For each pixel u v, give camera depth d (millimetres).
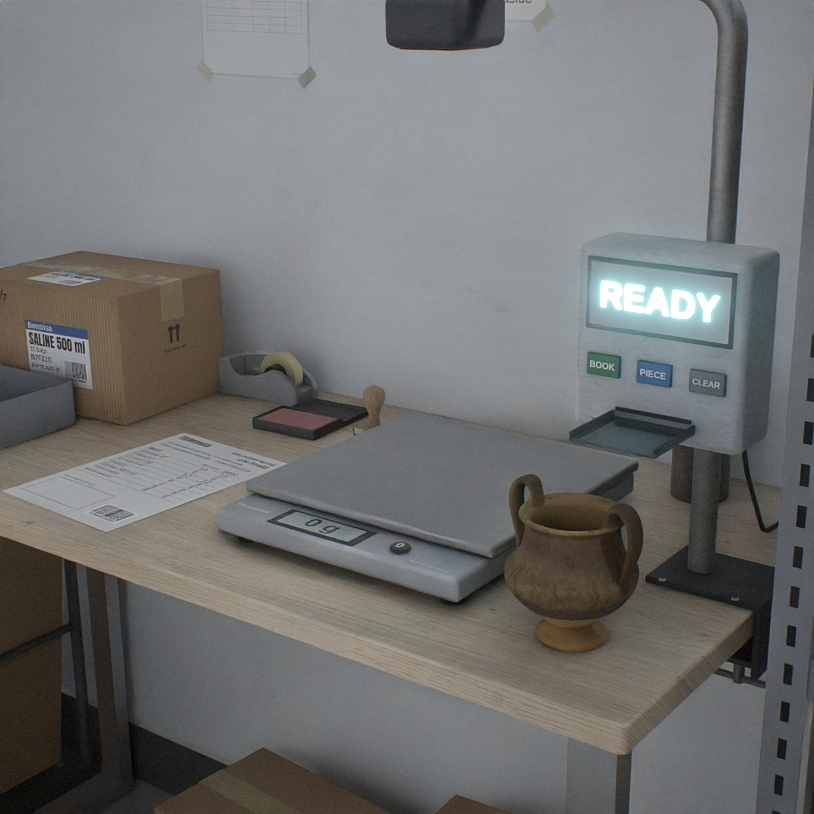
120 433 1899
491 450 1650
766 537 1524
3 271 2045
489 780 2095
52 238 2401
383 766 2229
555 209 1775
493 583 1413
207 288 2029
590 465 1596
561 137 1743
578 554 1223
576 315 1795
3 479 1725
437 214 1889
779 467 1675
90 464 1774
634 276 1286
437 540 1403
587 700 1181
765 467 1686
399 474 1572
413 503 1483
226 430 1908
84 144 2290
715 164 1292
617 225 1726
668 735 1874
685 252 1257
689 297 1257
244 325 2169
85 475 1734
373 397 1836
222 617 2379
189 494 1666
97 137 2266
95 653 2516
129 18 2153
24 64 2331
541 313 1827
